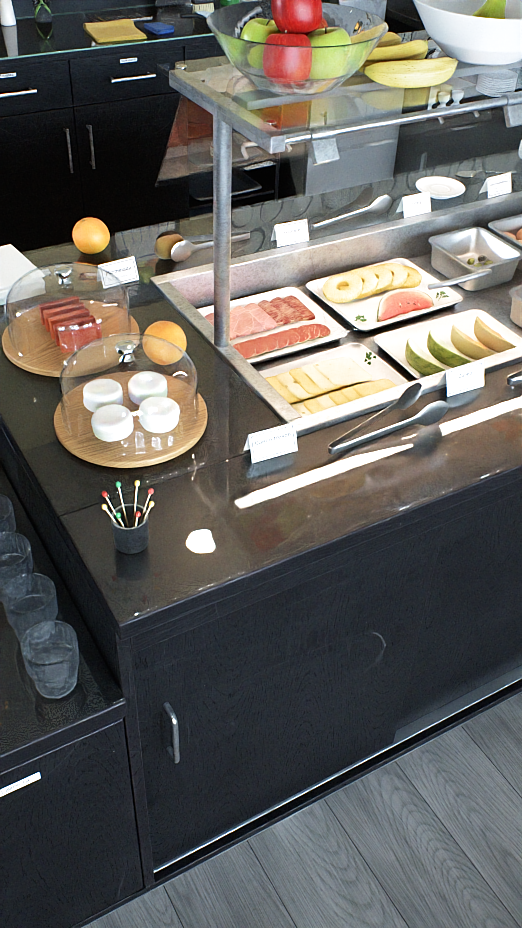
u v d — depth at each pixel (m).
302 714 1.568
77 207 3.257
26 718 1.173
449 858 1.791
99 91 3.047
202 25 3.210
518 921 1.700
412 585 1.496
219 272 1.478
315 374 1.653
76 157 3.143
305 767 1.701
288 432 1.344
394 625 1.547
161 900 1.709
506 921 1.699
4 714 1.177
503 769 1.949
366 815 1.856
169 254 1.803
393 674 1.658
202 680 1.340
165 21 3.237
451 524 1.484
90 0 3.286
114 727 1.257
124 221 3.388
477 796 1.897
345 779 1.787
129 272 1.748
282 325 1.804
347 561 1.309
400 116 1.294
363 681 1.612
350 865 1.773
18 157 3.039
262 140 1.219
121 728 1.268
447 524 1.477
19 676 1.224
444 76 1.352
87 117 3.079
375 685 1.647
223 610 1.223
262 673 1.416
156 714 1.331
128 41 3.019
